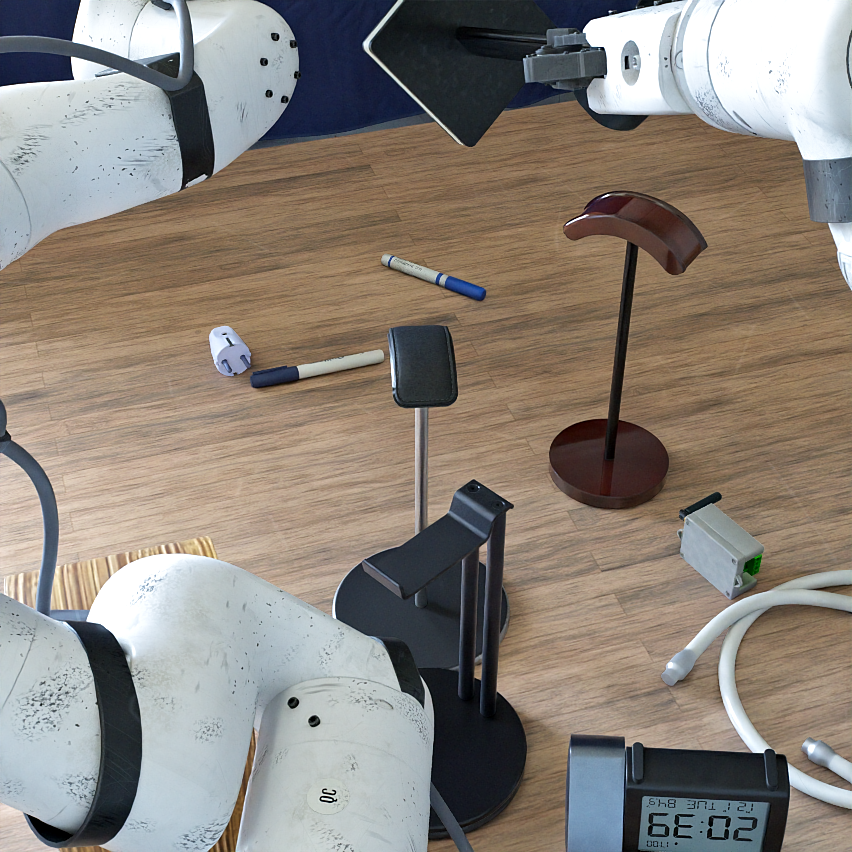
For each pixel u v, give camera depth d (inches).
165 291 62.61
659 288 62.91
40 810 26.37
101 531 51.53
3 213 29.41
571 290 62.77
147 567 29.59
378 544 51.09
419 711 30.99
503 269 63.96
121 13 33.87
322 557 50.60
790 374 58.42
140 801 26.40
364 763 29.01
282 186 69.14
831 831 42.29
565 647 47.54
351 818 28.01
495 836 42.12
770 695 46.07
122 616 28.61
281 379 57.53
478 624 47.79
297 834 27.79
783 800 39.04
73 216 31.58
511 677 46.58
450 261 64.41
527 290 62.76
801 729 45.07
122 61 29.63
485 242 65.57
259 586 30.16
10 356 59.13
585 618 48.50
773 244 65.53
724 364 58.90
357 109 72.63
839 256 23.95
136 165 31.18
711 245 65.45
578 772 40.16
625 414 56.50
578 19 73.79
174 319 61.08
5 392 57.38
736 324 60.95
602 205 47.56
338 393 57.41
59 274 63.54
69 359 58.99
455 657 46.75
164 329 60.55
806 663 47.07
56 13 65.06
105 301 62.03
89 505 52.53
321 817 27.96
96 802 25.83
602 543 51.16
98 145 30.67
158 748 26.53
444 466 54.19
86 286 62.87
